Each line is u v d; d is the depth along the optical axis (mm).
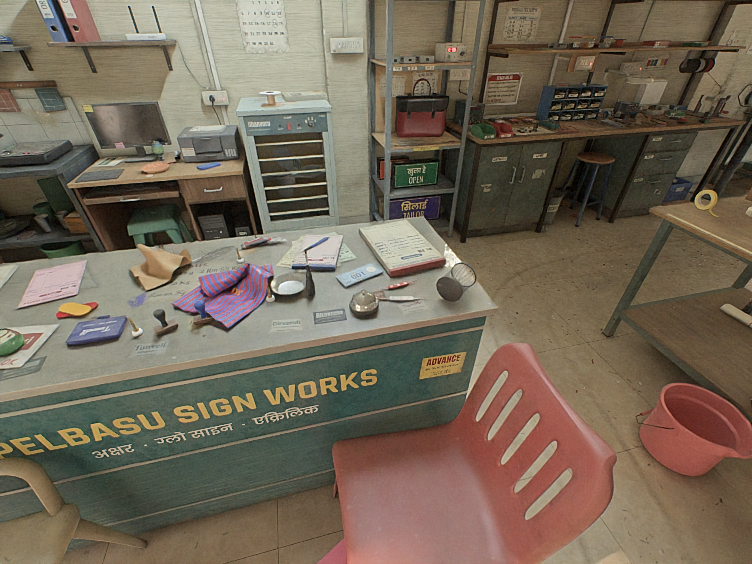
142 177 2154
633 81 2613
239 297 1029
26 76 2195
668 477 1443
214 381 929
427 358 1089
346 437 1244
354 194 3092
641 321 1892
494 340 2075
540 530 787
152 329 932
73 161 2221
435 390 1205
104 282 1105
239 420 1048
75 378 803
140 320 961
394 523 938
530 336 2100
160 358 850
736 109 3637
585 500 684
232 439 1093
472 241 3029
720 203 1710
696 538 1271
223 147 2361
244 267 1042
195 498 1241
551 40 2811
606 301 2364
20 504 1032
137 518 1221
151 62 2300
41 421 867
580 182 3363
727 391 1529
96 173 2205
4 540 906
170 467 1101
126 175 2184
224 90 2484
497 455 967
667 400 1545
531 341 2067
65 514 960
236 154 2406
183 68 2357
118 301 1028
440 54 2340
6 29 2056
